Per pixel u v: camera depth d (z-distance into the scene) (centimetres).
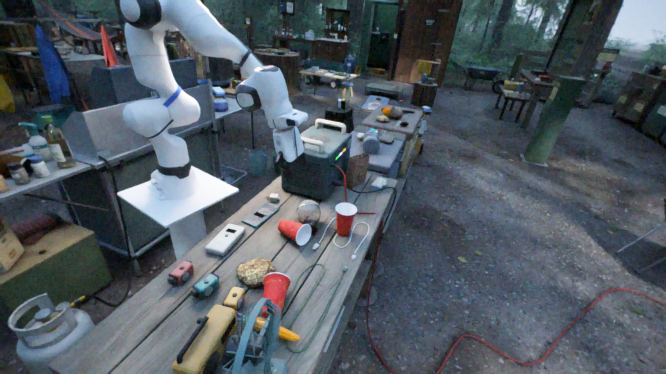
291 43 1360.8
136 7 85.4
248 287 90.4
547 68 489.2
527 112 531.5
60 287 154.7
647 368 163.6
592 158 440.0
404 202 290.9
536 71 479.7
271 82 87.7
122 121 154.3
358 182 148.8
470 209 290.8
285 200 133.0
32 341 117.0
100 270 172.6
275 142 97.3
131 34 95.4
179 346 73.1
